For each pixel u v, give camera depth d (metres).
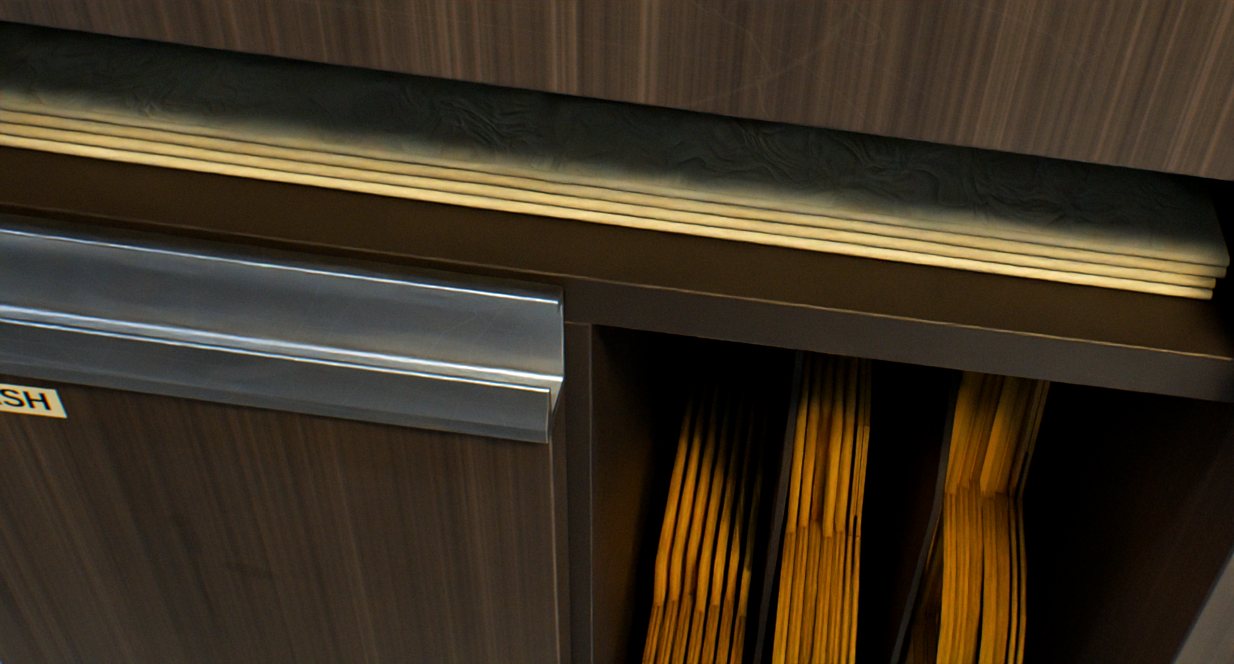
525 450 0.355
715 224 0.354
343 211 0.350
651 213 0.354
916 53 0.267
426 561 0.392
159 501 0.381
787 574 0.529
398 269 0.337
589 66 0.274
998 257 0.357
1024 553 0.505
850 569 0.535
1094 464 0.510
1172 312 0.358
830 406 0.507
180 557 0.399
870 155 0.370
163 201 0.344
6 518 0.392
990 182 0.367
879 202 0.353
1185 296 0.362
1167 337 0.349
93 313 0.354
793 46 0.268
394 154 0.346
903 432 0.638
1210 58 0.264
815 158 0.366
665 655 0.567
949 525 0.511
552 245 0.349
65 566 0.406
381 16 0.269
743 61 0.271
